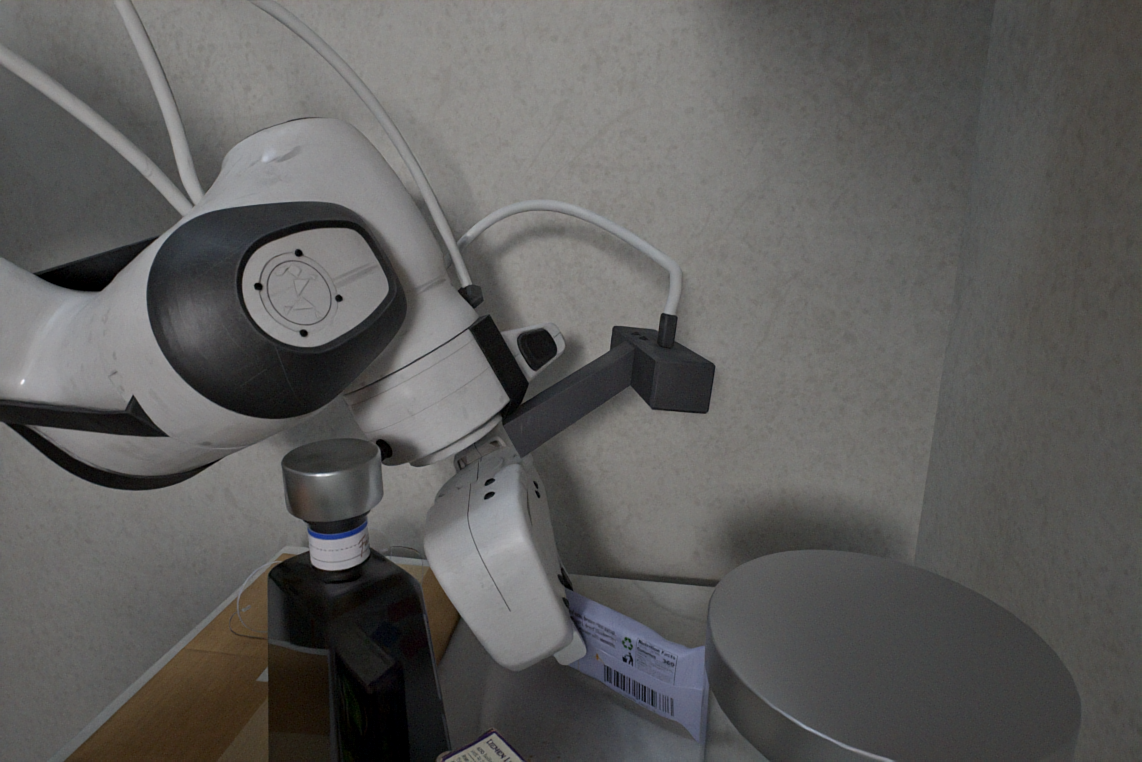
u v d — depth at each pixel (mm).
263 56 500
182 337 231
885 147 438
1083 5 318
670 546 538
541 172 484
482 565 292
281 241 256
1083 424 306
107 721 362
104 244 566
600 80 461
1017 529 359
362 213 314
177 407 247
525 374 375
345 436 568
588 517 545
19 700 729
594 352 510
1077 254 315
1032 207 357
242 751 342
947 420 454
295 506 262
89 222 563
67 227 569
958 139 429
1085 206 311
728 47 441
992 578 383
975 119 425
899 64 425
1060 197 331
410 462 364
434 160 496
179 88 519
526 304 510
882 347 470
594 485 537
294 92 503
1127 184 282
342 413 563
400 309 303
